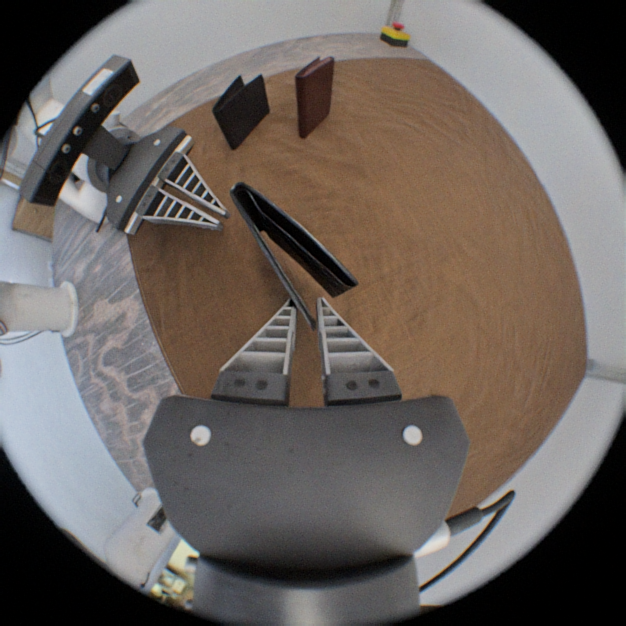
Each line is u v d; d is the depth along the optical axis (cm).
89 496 27.1
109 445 23.1
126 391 24.0
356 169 25.6
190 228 25.5
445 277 24.3
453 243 24.6
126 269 25.5
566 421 18.7
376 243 24.8
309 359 23.9
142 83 23.7
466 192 25.1
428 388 23.2
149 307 24.8
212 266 25.0
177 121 27.5
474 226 24.7
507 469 20.8
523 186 25.2
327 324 11.5
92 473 37.6
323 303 13.2
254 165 26.0
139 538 10.3
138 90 24.8
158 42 15.5
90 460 41.4
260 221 17.1
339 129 26.3
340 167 25.7
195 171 13.0
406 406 5.2
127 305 25.0
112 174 11.3
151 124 28.0
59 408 41.2
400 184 25.3
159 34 13.5
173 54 21.1
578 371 21.4
